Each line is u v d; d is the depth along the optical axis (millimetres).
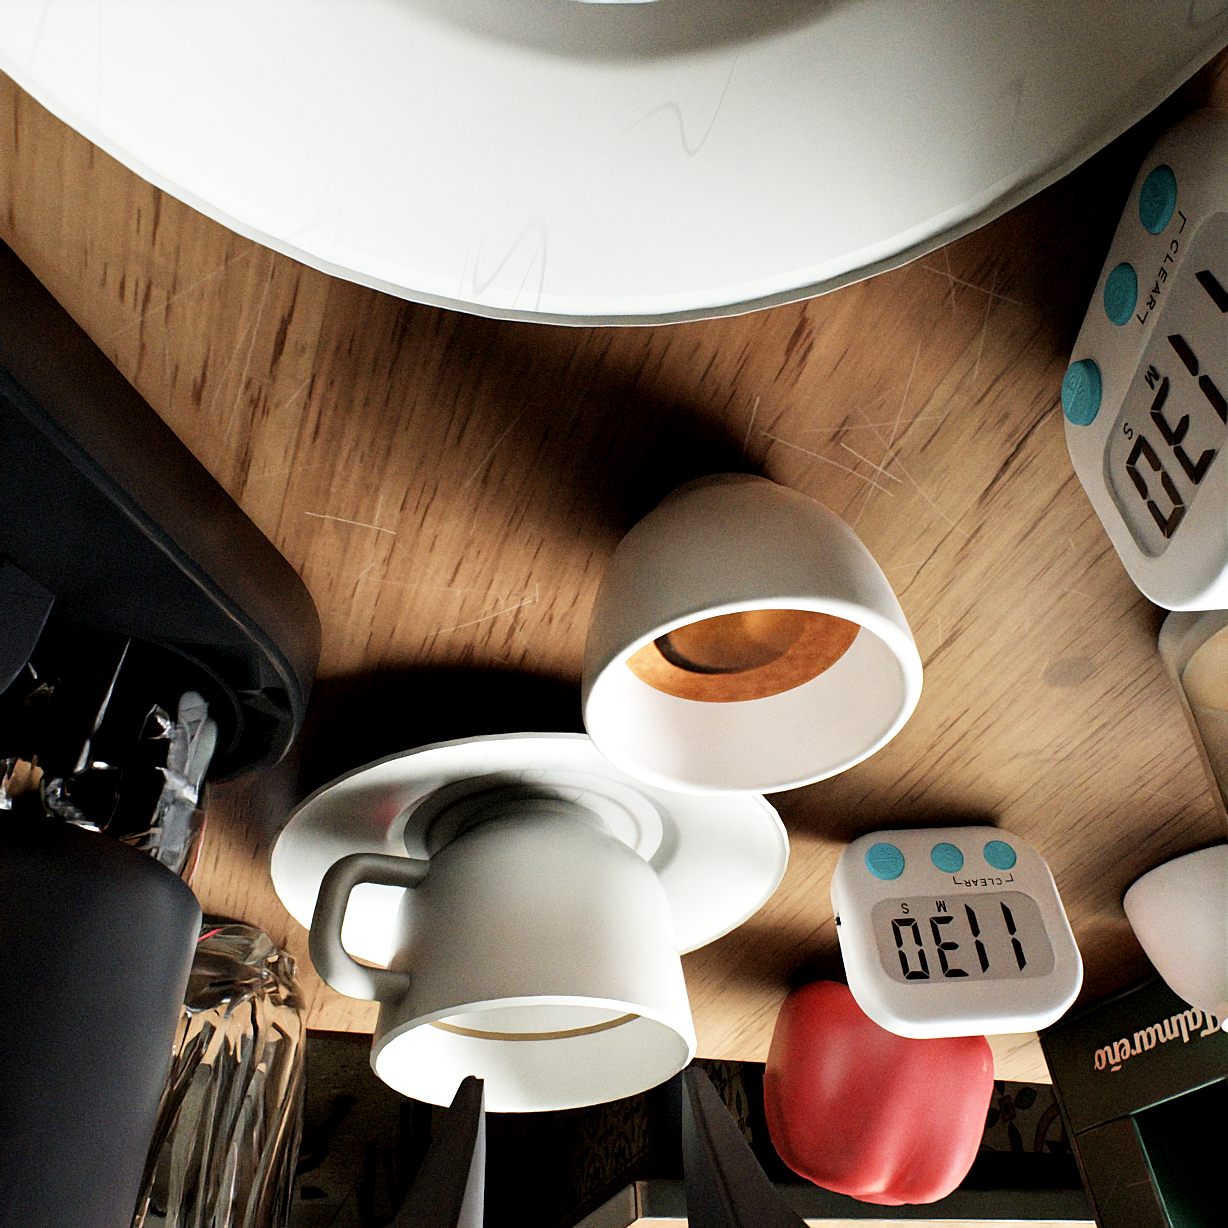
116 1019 158
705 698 223
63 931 156
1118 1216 418
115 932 163
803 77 145
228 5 132
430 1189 122
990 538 233
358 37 137
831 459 212
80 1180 145
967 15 139
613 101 146
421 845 308
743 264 157
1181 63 138
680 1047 274
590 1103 297
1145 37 137
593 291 158
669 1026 258
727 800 280
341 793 263
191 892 183
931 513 225
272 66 137
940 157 148
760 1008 436
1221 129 147
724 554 178
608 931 256
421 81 142
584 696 189
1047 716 287
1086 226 177
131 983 163
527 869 263
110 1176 151
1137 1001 436
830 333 190
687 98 146
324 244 149
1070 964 299
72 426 169
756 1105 1890
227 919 345
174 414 194
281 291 176
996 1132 1453
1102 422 182
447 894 264
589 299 159
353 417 197
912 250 156
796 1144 365
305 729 269
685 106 147
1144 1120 471
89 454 172
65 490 174
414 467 207
